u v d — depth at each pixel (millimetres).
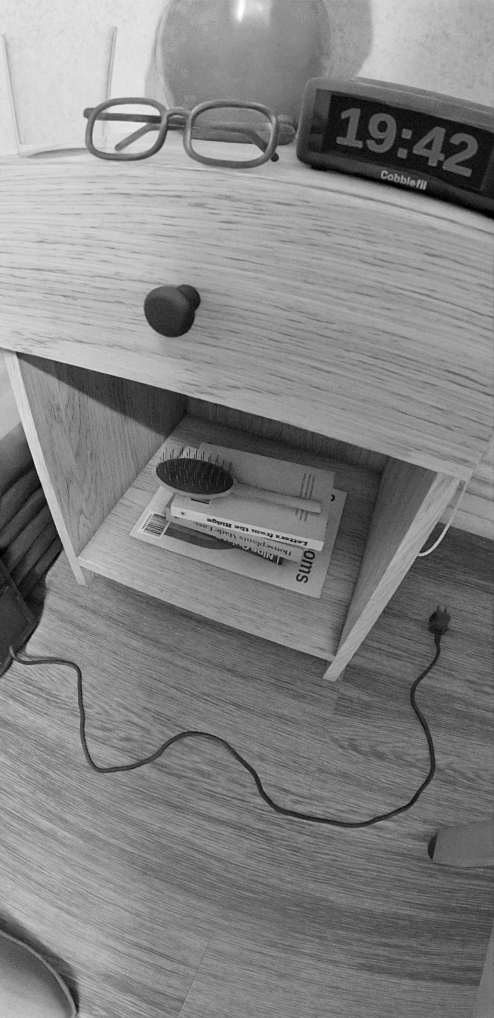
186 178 208
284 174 226
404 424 273
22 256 270
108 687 560
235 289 247
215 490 590
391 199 211
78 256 260
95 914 368
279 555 606
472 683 614
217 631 636
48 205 238
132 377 318
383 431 282
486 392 239
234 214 216
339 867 436
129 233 240
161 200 221
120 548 619
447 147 210
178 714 549
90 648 593
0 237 264
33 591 638
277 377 280
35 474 533
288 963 354
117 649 598
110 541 624
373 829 470
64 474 511
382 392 263
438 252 198
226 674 594
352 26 367
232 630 640
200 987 327
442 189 230
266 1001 322
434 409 259
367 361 253
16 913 350
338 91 211
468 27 328
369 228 201
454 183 223
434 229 190
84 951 336
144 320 281
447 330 224
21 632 564
